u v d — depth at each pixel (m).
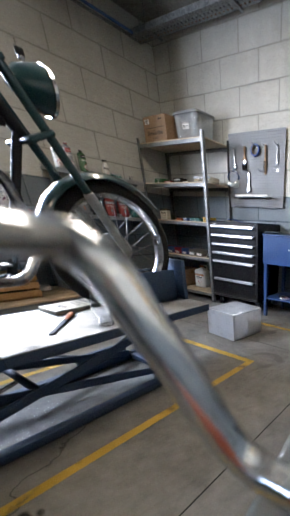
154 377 1.771
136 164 3.278
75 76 2.606
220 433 0.146
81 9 2.523
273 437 1.329
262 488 0.145
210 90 2.965
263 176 3.002
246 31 2.592
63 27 2.452
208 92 2.985
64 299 2.475
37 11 2.297
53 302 2.409
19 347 1.071
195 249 3.464
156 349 0.129
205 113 2.845
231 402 1.570
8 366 1.005
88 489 1.021
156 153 3.448
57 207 1.210
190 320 2.834
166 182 3.201
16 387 1.584
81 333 1.233
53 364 1.546
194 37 2.844
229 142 3.049
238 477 0.152
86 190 1.229
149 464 1.140
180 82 3.098
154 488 1.040
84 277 0.120
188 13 2.508
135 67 3.011
